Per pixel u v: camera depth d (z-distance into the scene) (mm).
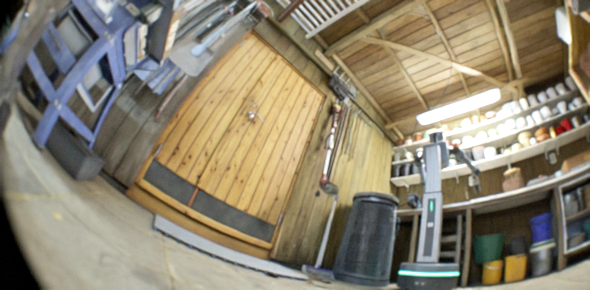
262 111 1877
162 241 537
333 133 2283
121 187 828
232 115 1643
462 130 2629
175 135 1243
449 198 2435
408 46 2514
